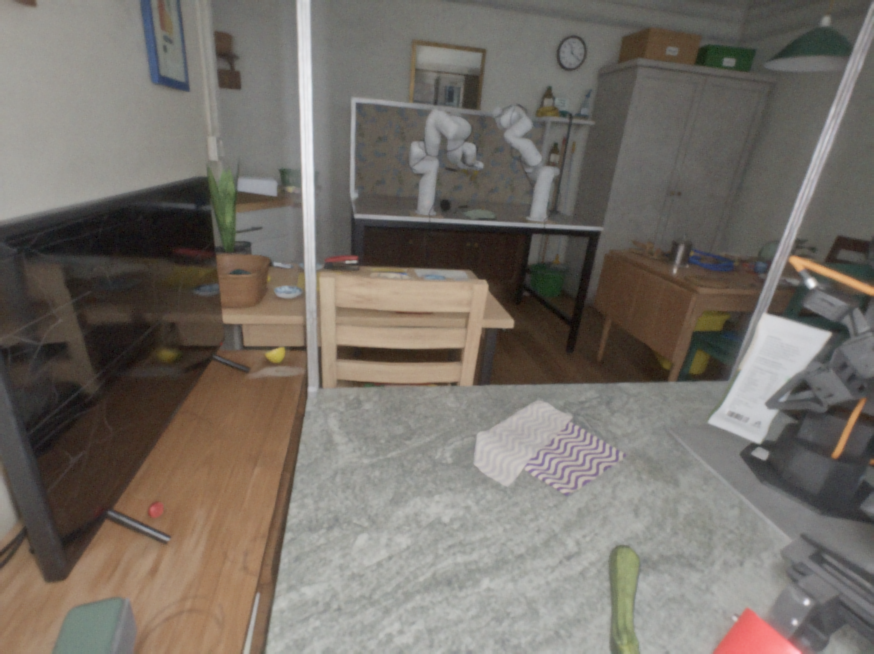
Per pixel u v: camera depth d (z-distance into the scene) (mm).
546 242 4373
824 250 3223
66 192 815
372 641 500
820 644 336
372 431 863
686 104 3527
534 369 2791
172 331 857
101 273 615
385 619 525
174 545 668
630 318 2494
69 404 550
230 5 3294
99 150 917
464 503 707
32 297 484
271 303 1424
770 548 673
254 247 2228
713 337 2286
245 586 617
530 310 3848
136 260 712
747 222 3861
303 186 809
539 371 2771
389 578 575
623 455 855
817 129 3284
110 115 956
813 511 742
